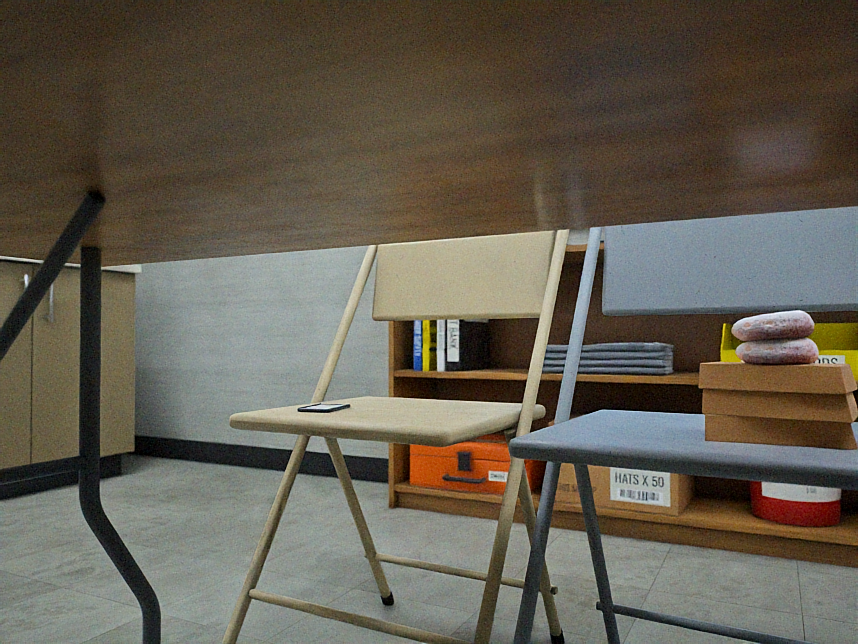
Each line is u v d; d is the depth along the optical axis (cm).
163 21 25.4
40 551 182.3
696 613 139.9
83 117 36.3
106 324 273.7
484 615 92.3
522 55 28.5
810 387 72.0
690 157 44.6
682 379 185.4
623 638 128.3
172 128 38.2
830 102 34.3
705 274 107.5
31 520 213.8
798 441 73.0
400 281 140.3
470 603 145.6
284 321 293.0
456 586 155.6
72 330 260.3
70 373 259.4
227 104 34.3
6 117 36.2
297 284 290.0
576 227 72.5
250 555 178.4
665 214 65.1
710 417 77.3
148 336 332.9
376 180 50.8
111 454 274.9
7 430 237.8
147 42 27.1
